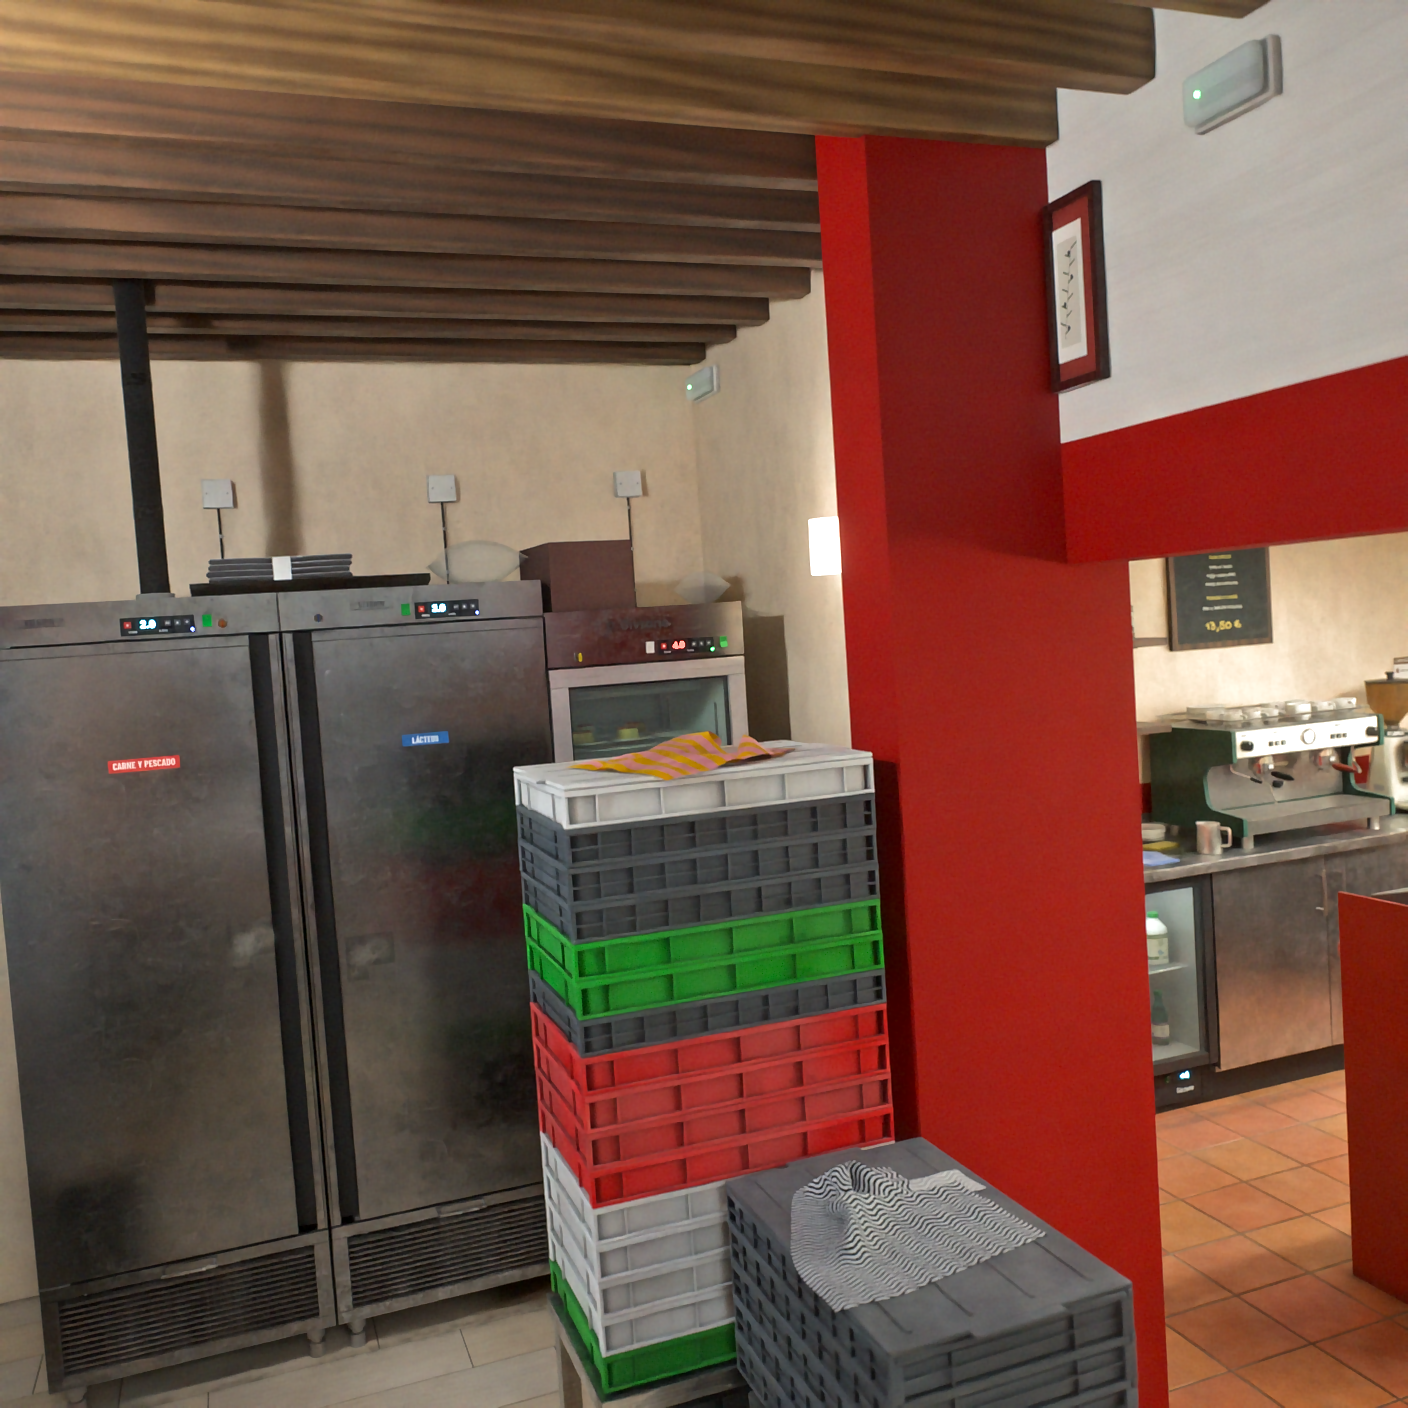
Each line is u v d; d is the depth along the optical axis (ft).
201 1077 10.399
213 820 10.378
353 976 10.799
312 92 6.648
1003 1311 5.856
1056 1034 8.388
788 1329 6.681
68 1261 10.090
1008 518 8.153
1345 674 18.017
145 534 10.215
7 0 5.990
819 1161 7.605
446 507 13.563
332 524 13.161
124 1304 10.280
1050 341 8.180
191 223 8.791
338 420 13.154
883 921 8.307
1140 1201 8.664
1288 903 15.320
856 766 7.851
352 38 6.536
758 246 10.264
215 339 12.211
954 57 6.754
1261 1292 11.021
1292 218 6.396
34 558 12.212
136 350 10.154
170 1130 10.327
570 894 7.211
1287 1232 12.017
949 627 8.023
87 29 6.110
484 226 9.494
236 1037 10.485
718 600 14.221
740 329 13.034
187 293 10.495
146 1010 10.240
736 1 6.305
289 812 10.583
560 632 11.346
